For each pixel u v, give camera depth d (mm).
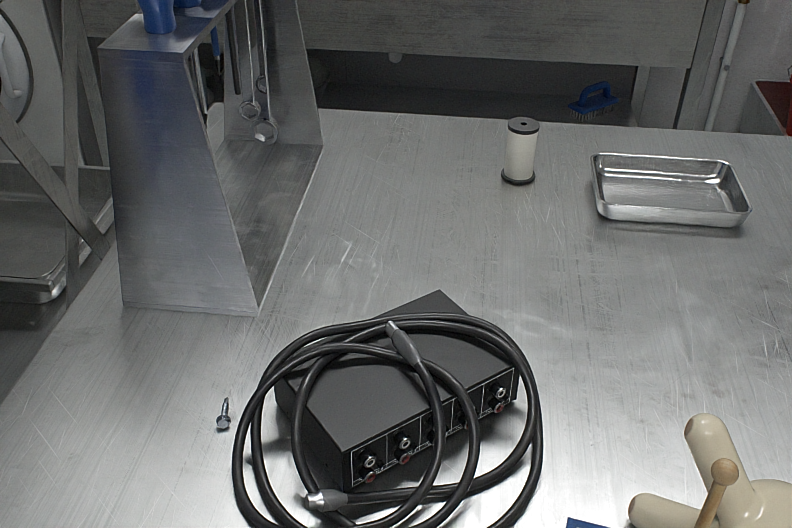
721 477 357
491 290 643
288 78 788
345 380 502
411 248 690
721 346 591
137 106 513
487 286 647
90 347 583
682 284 652
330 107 2335
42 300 768
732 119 2475
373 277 655
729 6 2273
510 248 691
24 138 582
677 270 668
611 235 709
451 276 658
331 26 1772
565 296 638
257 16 724
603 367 571
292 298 632
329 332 524
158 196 554
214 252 578
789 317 619
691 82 1754
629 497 480
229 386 552
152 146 530
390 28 1759
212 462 498
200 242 574
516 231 713
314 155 812
